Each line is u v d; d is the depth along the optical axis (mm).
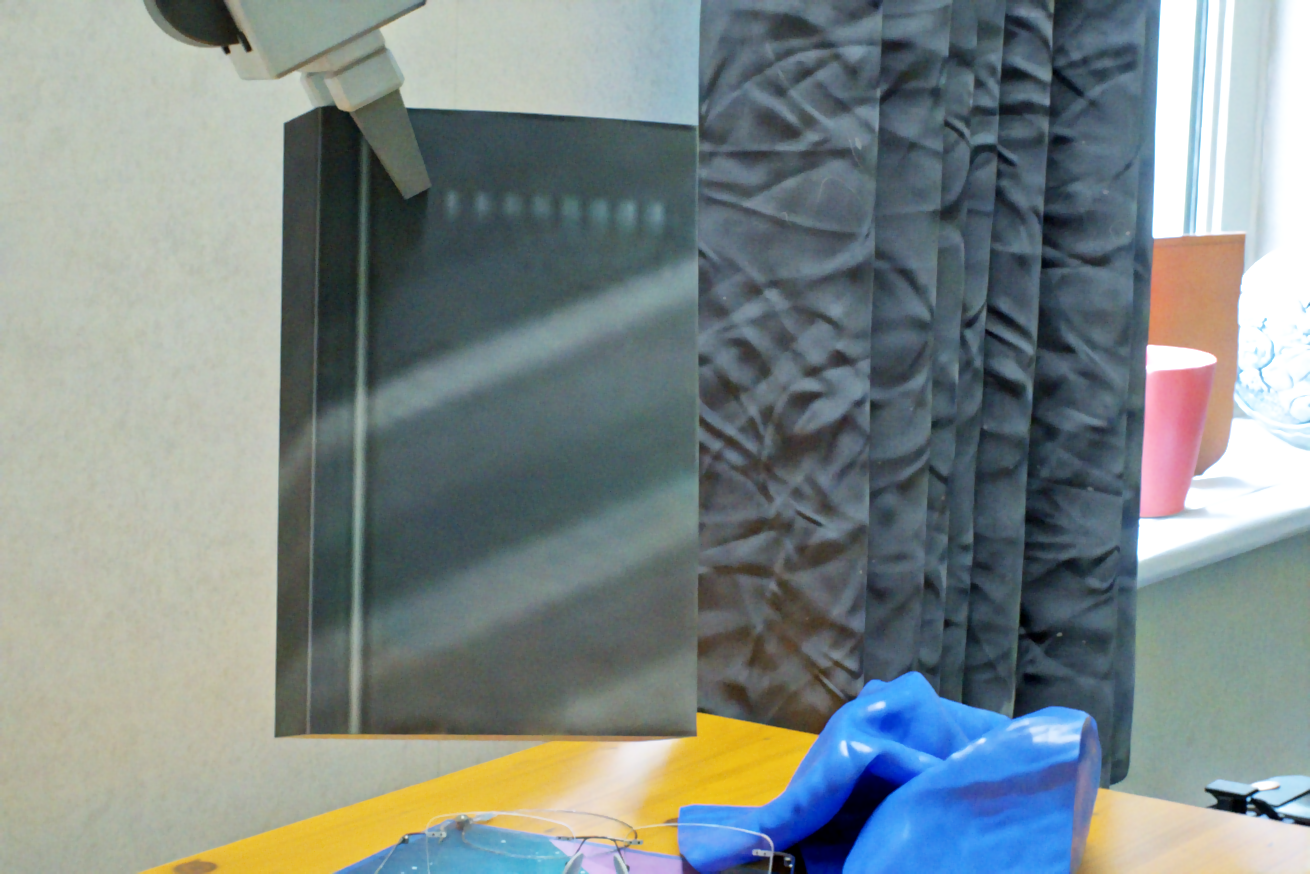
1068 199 1600
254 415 1305
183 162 1253
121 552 1249
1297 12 2444
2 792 1209
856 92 1402
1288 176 2462
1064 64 1592
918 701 1235
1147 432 2006
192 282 1265
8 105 1173
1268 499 2113
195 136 1257
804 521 1438
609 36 1481
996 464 1583
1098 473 1612
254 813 1333
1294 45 2448
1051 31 1553
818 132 1409
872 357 1474
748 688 1478
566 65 1456
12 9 1169
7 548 1197
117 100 1219
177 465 1270
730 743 1425
